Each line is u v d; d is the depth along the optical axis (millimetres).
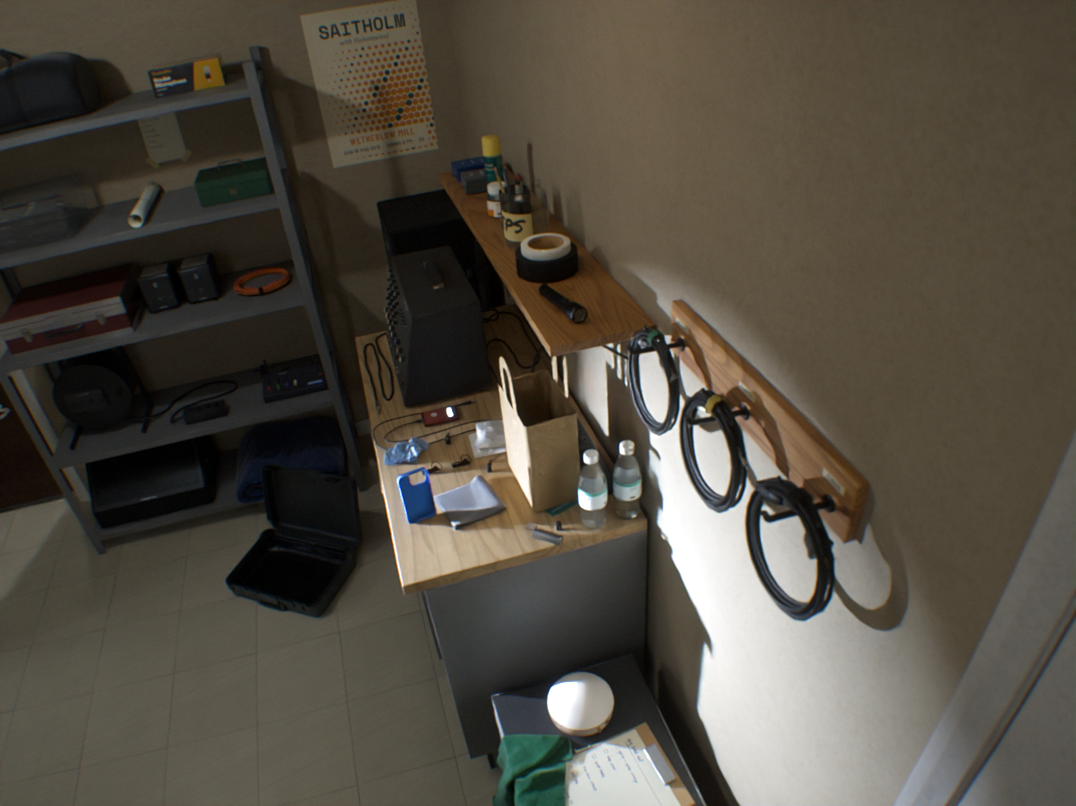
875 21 663
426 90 2792
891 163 697
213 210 2429
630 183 1373
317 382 2978
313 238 2983
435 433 2052
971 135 591
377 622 2615
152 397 3064
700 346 1203
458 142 2942
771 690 1267
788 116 844
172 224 2382
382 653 2501
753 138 930
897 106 668
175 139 2616
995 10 530
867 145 725
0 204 2535
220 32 2468
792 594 1116
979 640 720
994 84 553
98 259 2761
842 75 732
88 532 2919
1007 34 526
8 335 2424
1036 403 592
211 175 2475
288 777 2135
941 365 698
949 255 653
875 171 723
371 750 2198
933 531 762
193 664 2504
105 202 2657
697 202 1128
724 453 1249
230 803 2070
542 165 1930
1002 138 560
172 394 3070
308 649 2534
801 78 800
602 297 1520
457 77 2795
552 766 1641
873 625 912
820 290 870
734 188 1009
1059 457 578
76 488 3255
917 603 813
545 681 1843
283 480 2920
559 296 1479
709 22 957
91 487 2936
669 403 1222
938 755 797
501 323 2546
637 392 1376
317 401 2930
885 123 690
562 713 1684
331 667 2465
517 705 1790
